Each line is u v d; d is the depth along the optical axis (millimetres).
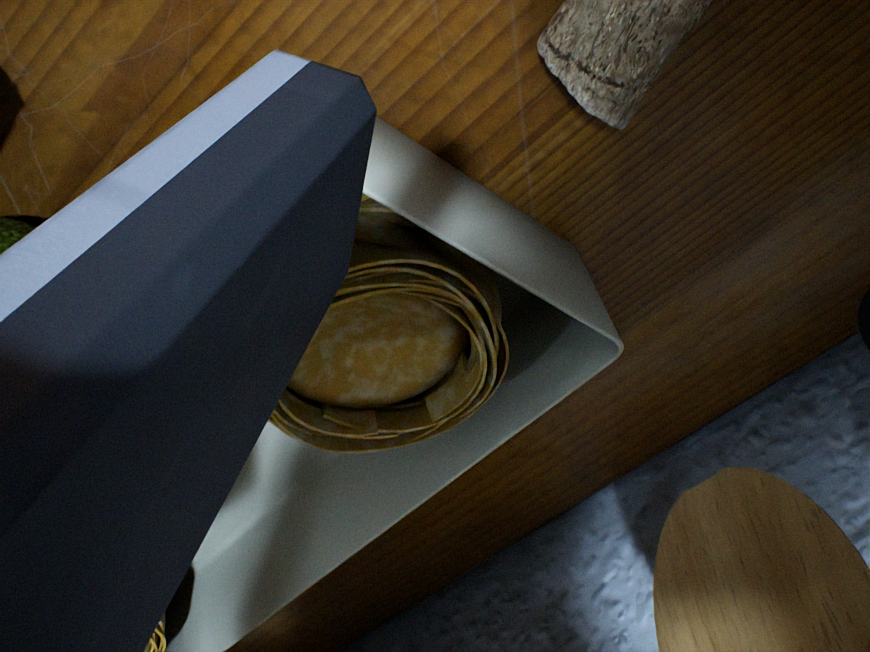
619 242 240
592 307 215
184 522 62
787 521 205
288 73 74
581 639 308
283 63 75
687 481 305
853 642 186
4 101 191
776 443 289
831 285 261
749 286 257
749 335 272
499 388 242
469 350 230
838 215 243
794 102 216
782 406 293
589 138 216
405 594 351
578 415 288
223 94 68
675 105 213
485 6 190
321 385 224
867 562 256
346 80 75
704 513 219
